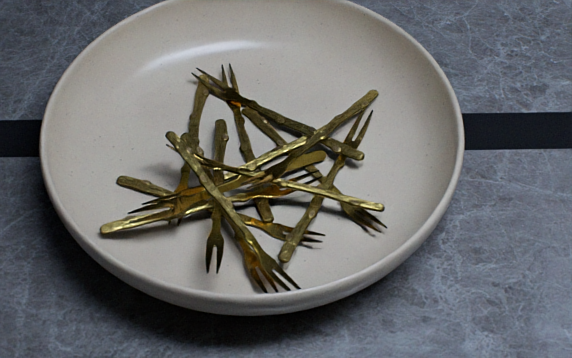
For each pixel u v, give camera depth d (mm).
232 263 745
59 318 730
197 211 757
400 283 749
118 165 803
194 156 765
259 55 877
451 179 734
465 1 944
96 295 742
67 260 761
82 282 749
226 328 725
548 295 742
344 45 867
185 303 684
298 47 876
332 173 790
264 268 720
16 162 821
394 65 844
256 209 777
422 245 770
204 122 832
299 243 757
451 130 781
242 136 817
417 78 827
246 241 730
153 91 852
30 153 827
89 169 794
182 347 715
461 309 735
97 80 832
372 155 810
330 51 870
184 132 826
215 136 807
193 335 721
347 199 757
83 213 758
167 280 729
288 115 837
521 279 751
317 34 873
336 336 721
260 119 830
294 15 874
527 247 769
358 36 860
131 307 736
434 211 715
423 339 719
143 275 680
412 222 756
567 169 817
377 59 853
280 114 825
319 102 846
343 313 733
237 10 875
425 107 817
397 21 926
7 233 777
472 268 757
